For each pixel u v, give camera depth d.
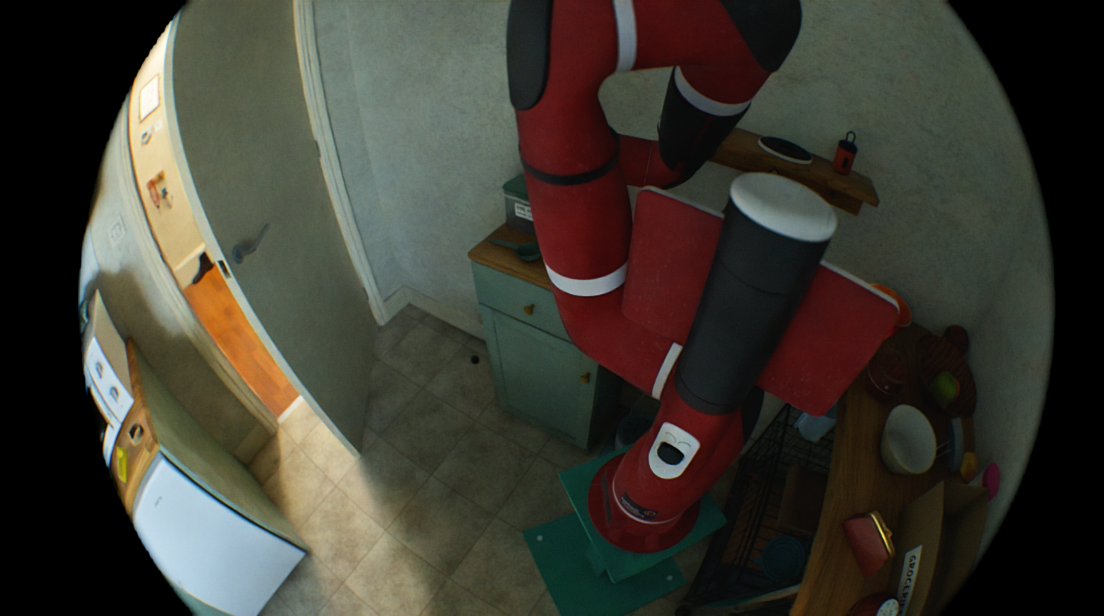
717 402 0.347
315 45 1.001
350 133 1.372
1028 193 0.325
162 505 0.448
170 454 0.524
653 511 0.518
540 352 1.172
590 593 1.084
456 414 1.617
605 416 1.499
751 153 0.692
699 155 0.466
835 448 0.577
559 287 0.462
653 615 1.022
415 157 1.378
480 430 1.568
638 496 0.515
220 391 1.135
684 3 0.197
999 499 0.259
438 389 1.705
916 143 0.551
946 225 0.597
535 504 1.345
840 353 0.287
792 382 0.338
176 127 0.438
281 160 0.982
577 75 0.238
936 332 0.748
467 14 0.895
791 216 0.217
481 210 1.383
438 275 1.798
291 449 1.401
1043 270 0.275
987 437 0.438
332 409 1.249
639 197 0.345
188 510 0.549
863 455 0.535
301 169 1.135
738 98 0.320
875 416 0.591
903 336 0.743
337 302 1.444
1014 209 0.404
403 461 1.437
